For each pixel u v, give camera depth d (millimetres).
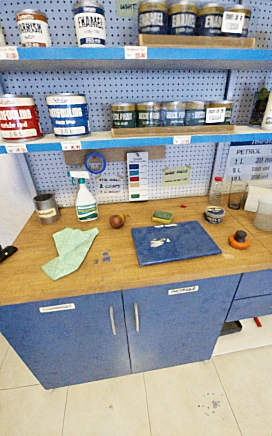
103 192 1151
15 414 1018
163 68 836
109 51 608
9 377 1166
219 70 916
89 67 767
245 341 1216
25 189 1078
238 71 929
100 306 733
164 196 1226
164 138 772
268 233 896
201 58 653
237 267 724
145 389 1109
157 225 937
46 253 808
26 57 586
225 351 1171
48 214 982
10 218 1154
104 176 1101
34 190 1055
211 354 1112
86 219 1007
